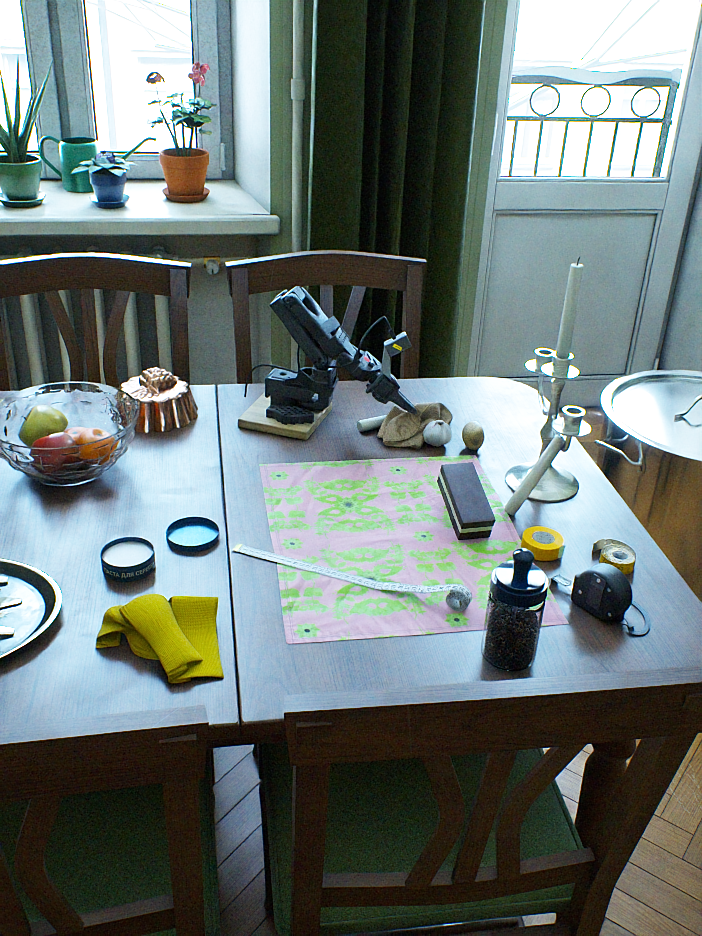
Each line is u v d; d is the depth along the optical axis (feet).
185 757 2.719
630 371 11.456
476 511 4.585
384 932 4.817
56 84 8.909
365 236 8.200
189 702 3.595
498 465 5.300
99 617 4.009
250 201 8.900
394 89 7.633
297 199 8.333
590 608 4.154
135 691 3.635
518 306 10.842
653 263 10.770
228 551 4.485
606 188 10.229
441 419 5.685
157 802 4.269
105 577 4.254
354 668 3.798
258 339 9.618
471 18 7.301
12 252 8.790
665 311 11.173
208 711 3.558
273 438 5.469
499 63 8.193
